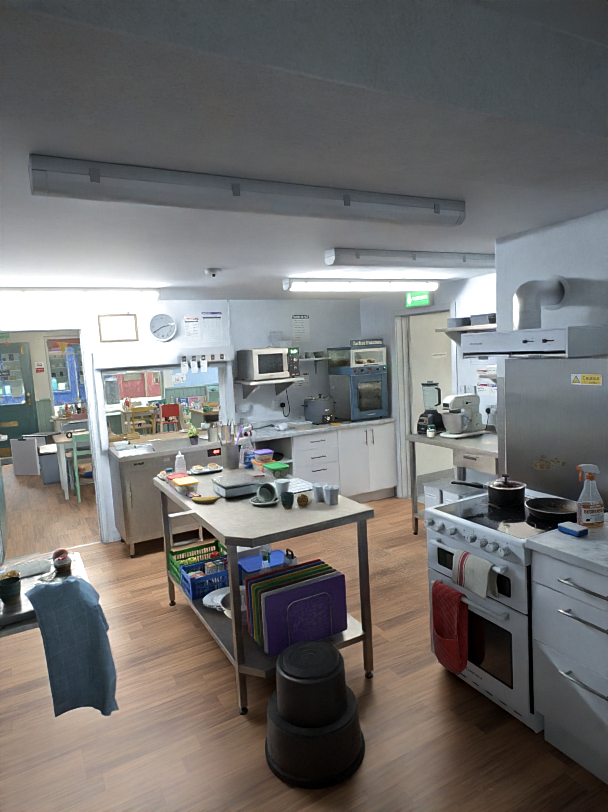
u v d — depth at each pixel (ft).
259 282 13.611
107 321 15.933
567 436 8.573
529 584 7.334
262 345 18.439
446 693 8.582
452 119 2.904
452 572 8.032
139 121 2.706
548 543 6.916
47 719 8.551
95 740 8.014
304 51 2.330
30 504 21.369
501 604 7.634
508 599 7.502
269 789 6.940
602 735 6.527
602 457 8.101
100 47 2.055
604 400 7.982
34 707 8.865
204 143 3.029
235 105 2.586
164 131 2.840
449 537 8.422
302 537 15.857
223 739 7.859
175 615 11.609
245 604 9.930
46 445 24.821
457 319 14.959
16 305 14.806
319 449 17.618
